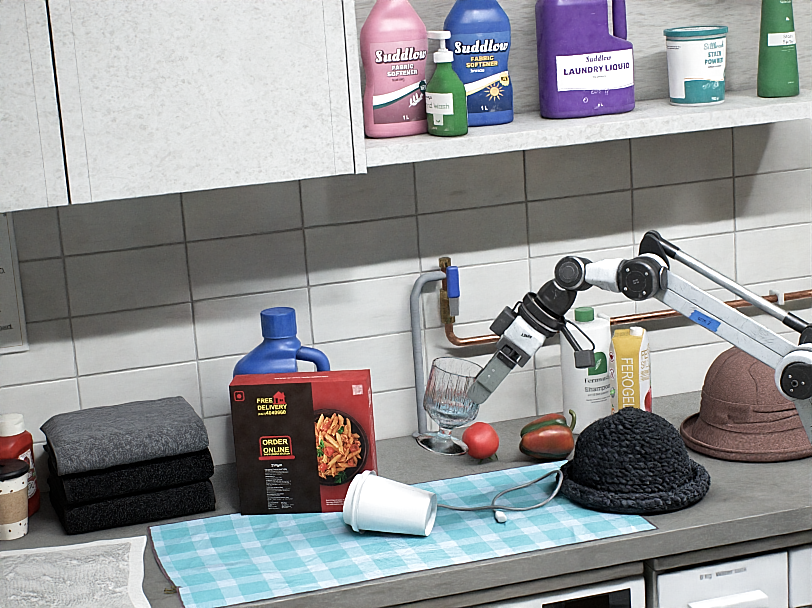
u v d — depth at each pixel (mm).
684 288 2236
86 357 2781
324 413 2562
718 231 3069
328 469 2583
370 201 2866
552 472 2627
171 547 2500
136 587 2345
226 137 2474
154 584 2367
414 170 2880
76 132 2410
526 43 2895
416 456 2845
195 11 2424
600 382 2875
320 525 2550
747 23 3007
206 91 2452
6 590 2366
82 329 2769
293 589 2313
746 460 2697
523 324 2286
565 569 2398
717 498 2551
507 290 2973
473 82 2744
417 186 2885
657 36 2962
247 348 2857
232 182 2490
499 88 2755
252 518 2598
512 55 2892
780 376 2159
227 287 2825
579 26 2748
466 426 2992
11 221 2695
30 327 2744
